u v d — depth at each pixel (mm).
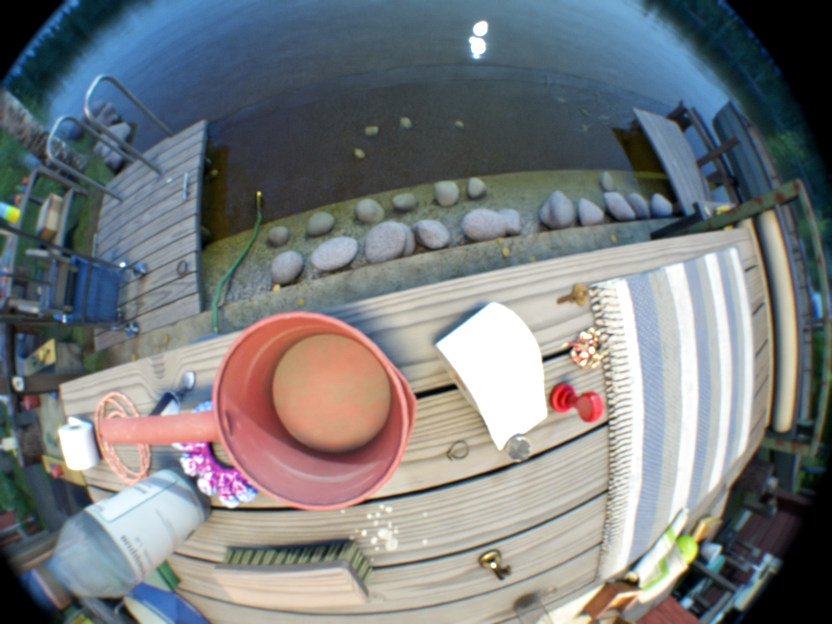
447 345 208
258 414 219
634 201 1171
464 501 245
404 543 242
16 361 1053
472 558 239
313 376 253
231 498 219
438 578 237
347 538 242
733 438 230
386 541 242
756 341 253
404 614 231
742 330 246
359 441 249
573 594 227
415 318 259
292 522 243
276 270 1136
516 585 233
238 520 242
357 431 249
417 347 257
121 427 153
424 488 258
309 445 248
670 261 264
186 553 235
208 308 1228
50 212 821
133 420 158
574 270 262
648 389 243
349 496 170
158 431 159
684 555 173
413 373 255
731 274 254
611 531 233
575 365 255
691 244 266
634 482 234
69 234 1137
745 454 233
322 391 252
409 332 258
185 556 237
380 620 230
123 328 950
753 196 745
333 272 1236
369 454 220
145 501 159
